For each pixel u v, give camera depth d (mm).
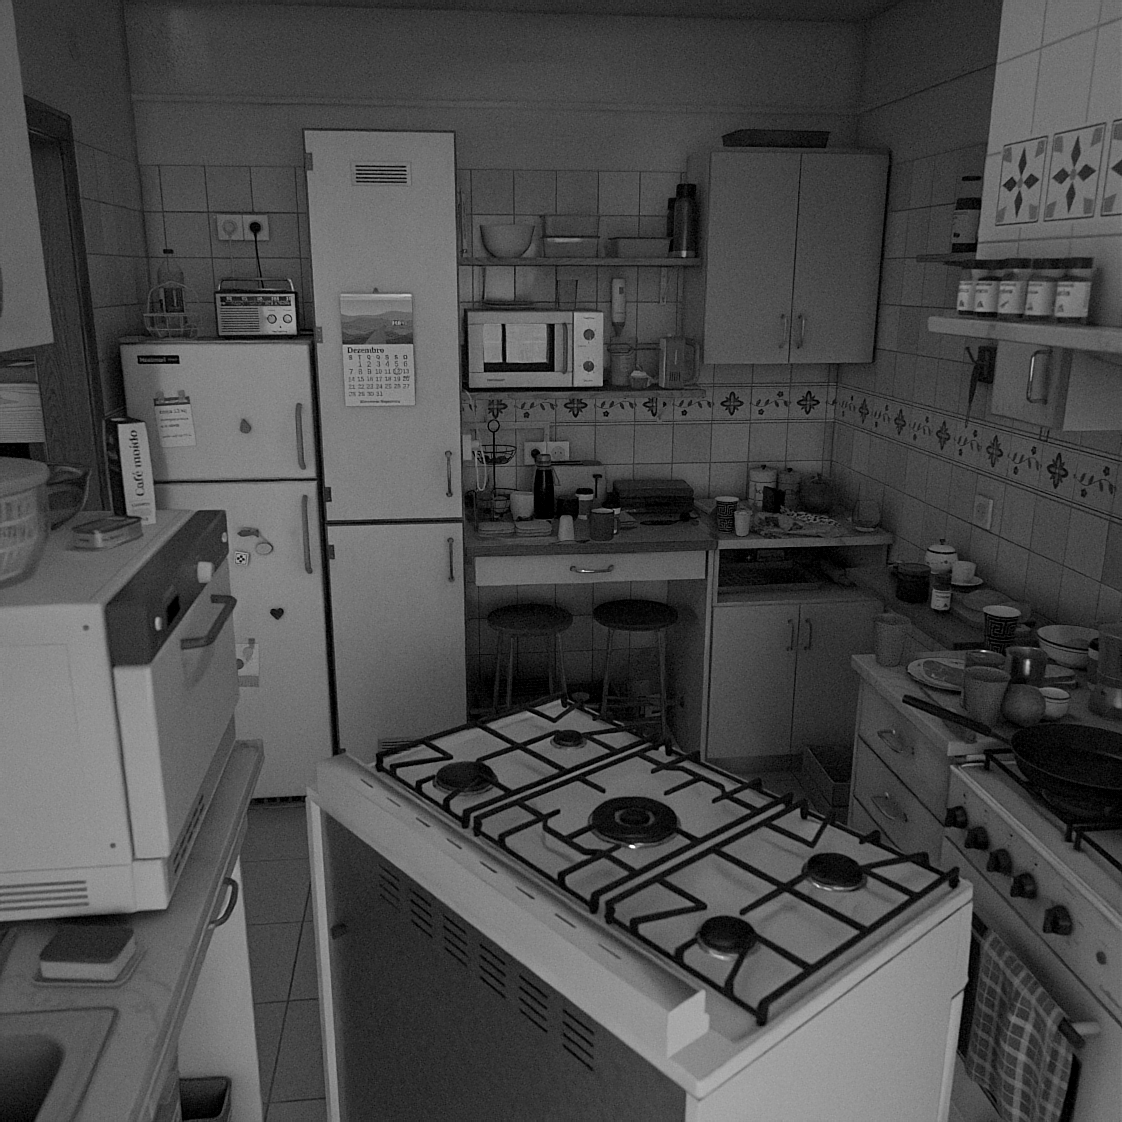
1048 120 1674
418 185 3034
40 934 1375
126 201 3341
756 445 4003
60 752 1326
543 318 3405
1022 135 1747
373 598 3348
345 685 3415
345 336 3112
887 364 3533
